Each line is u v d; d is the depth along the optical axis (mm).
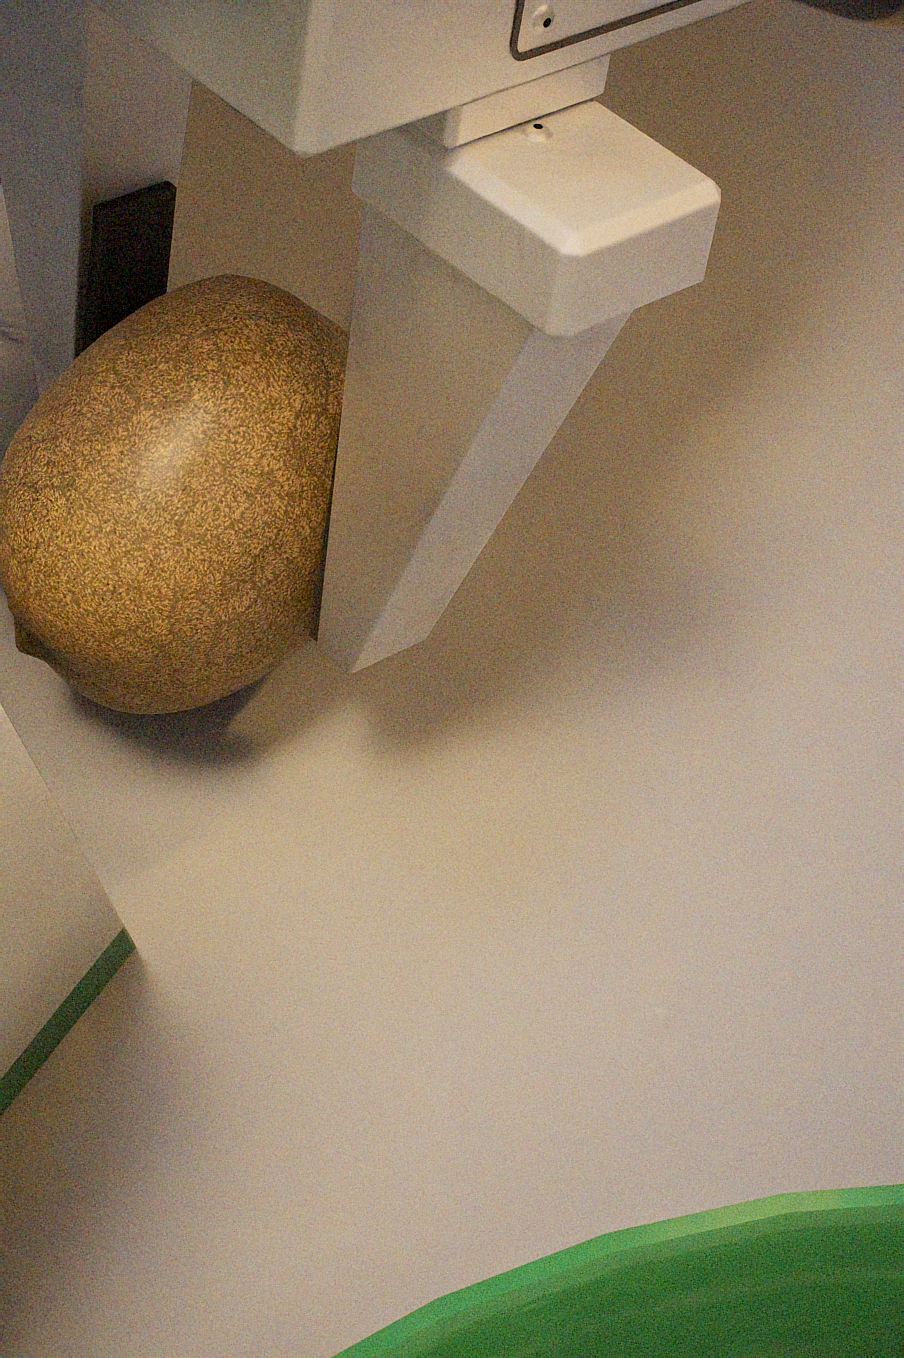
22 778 311
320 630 371
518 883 391
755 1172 381
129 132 373
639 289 320
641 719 396
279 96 301
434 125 318
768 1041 385
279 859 393
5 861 323
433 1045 386
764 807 393
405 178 324
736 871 391
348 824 394
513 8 310
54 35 364
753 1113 383
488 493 351
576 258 311
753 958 388
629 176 319
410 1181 382
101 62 363
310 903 391
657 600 400
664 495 404
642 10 324
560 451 405
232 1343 378
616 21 322
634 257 316
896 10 420
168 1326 379
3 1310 380
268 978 389
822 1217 304
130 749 397
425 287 332
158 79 371
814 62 418
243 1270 380
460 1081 385
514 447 345
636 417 406
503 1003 387
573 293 313
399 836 393
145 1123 385
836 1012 386
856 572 400
